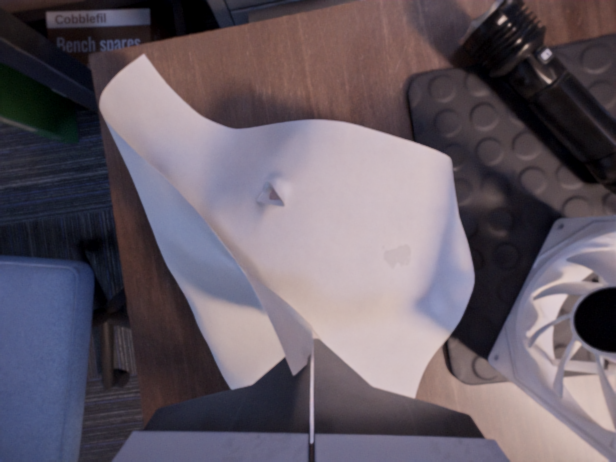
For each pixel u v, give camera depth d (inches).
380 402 2.72
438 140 8.12
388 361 7.44
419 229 6.07
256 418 2.50
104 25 30.92
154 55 8.85
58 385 20.48
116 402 39.12
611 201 7.82
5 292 20.61
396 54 8.36
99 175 39.27
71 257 39.55
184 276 5.55
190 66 8.77
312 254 5.82
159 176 3.83
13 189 40.09
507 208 7.99
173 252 5.41
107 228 39.20
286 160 6.05
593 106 6.83
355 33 8.44
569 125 7.10
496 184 8.01
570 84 6.83
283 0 15.44
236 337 5.60
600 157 7.11
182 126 7.45
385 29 8.38
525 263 7.96
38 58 13.26
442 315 6.82
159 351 8.84
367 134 5.81
